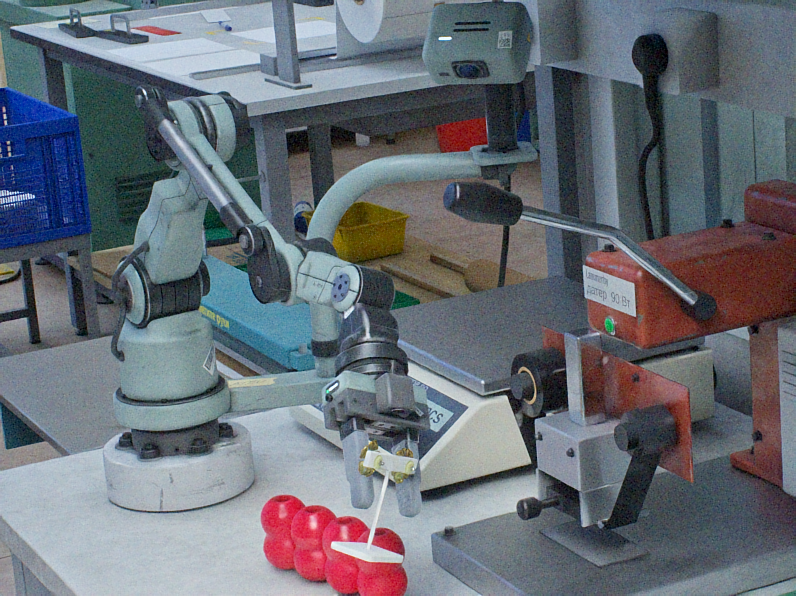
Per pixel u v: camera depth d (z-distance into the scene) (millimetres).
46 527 2007
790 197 1800
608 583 1713
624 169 2354
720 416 2176
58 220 5146
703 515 1841
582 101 4647
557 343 1846
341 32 4572
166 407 2008
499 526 1850
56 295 6253
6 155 5648
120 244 6089
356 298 1679
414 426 1647
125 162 6048
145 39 5163
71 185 5144
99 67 5016
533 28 2214
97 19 5665
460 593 1786
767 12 1920
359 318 1667
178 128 1868
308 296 1736
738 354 2216
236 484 2044
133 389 2024
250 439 2076
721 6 1983
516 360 1845
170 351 2005
